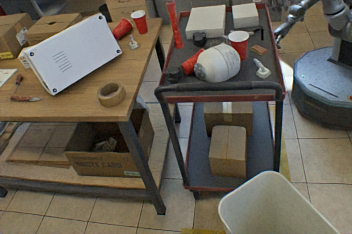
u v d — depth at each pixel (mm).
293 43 2519
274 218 1252
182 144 1898
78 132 1649
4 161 1825
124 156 1432
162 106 1112
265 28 1353
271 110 1971
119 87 1115
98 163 1511
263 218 1271
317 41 2470
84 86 1250
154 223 1518
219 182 1431
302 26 2698
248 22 1380
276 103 998
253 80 1086
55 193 1790
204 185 1435
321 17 2753
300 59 1944
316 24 2677
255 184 1108
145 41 1453
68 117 1115
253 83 874
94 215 1621
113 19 3081
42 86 1318
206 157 1562
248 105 1534
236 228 1201
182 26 1536
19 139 1965
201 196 1587
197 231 1438
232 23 1452
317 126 1786
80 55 1224
